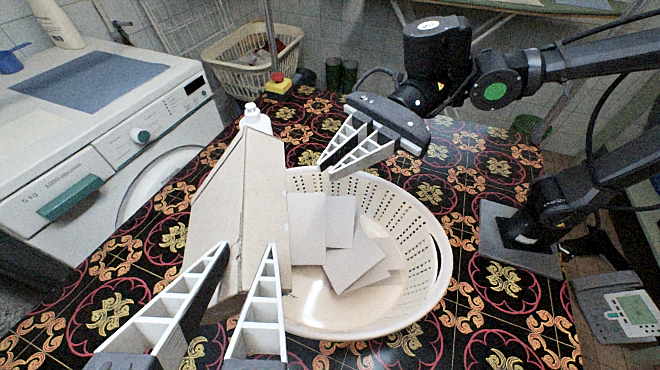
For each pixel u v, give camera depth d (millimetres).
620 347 1052
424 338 444
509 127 1809
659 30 275
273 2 1802
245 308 138
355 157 295
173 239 561
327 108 887
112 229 704
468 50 301
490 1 1080
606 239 1325
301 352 429
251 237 193
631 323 1017
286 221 221
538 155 746
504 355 430
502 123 1808
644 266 1277
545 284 507
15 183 494
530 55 301
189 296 144
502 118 1784
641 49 270
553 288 502
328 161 305
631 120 1520
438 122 843
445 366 419
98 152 616
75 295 484
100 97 648
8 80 717
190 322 141
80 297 481
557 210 434
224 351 429
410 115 309
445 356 428
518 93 315
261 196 217
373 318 459
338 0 1644
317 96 936
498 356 429
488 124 1849
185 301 141
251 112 502
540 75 299
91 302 476
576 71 293
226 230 210
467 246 558
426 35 288
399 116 310
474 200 638
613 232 1399
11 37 831
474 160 730
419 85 327
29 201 519
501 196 647
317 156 733
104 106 636
